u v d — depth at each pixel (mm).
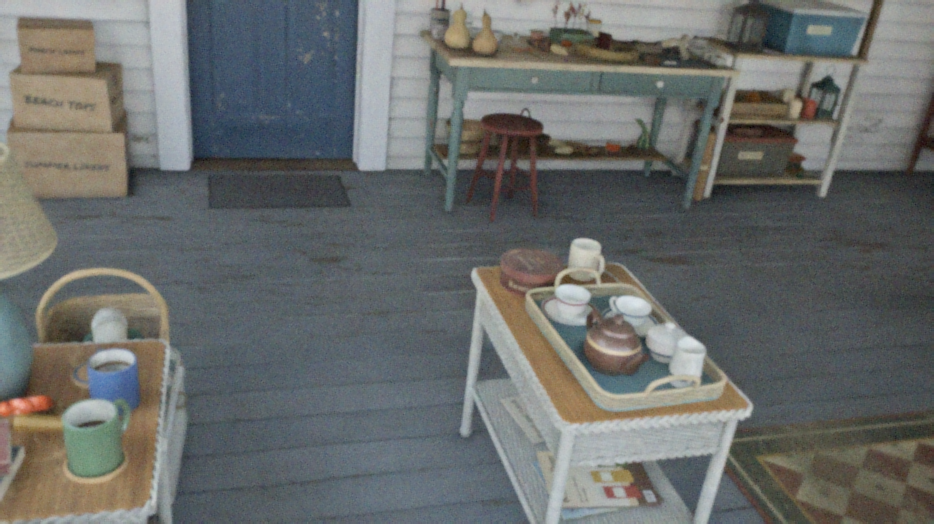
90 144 3695
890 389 3017
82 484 1296
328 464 2350
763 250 4057
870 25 4485
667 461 2517
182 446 2161
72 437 1269
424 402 2659
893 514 2401
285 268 3380
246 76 4248
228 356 2779
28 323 2833
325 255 3523
